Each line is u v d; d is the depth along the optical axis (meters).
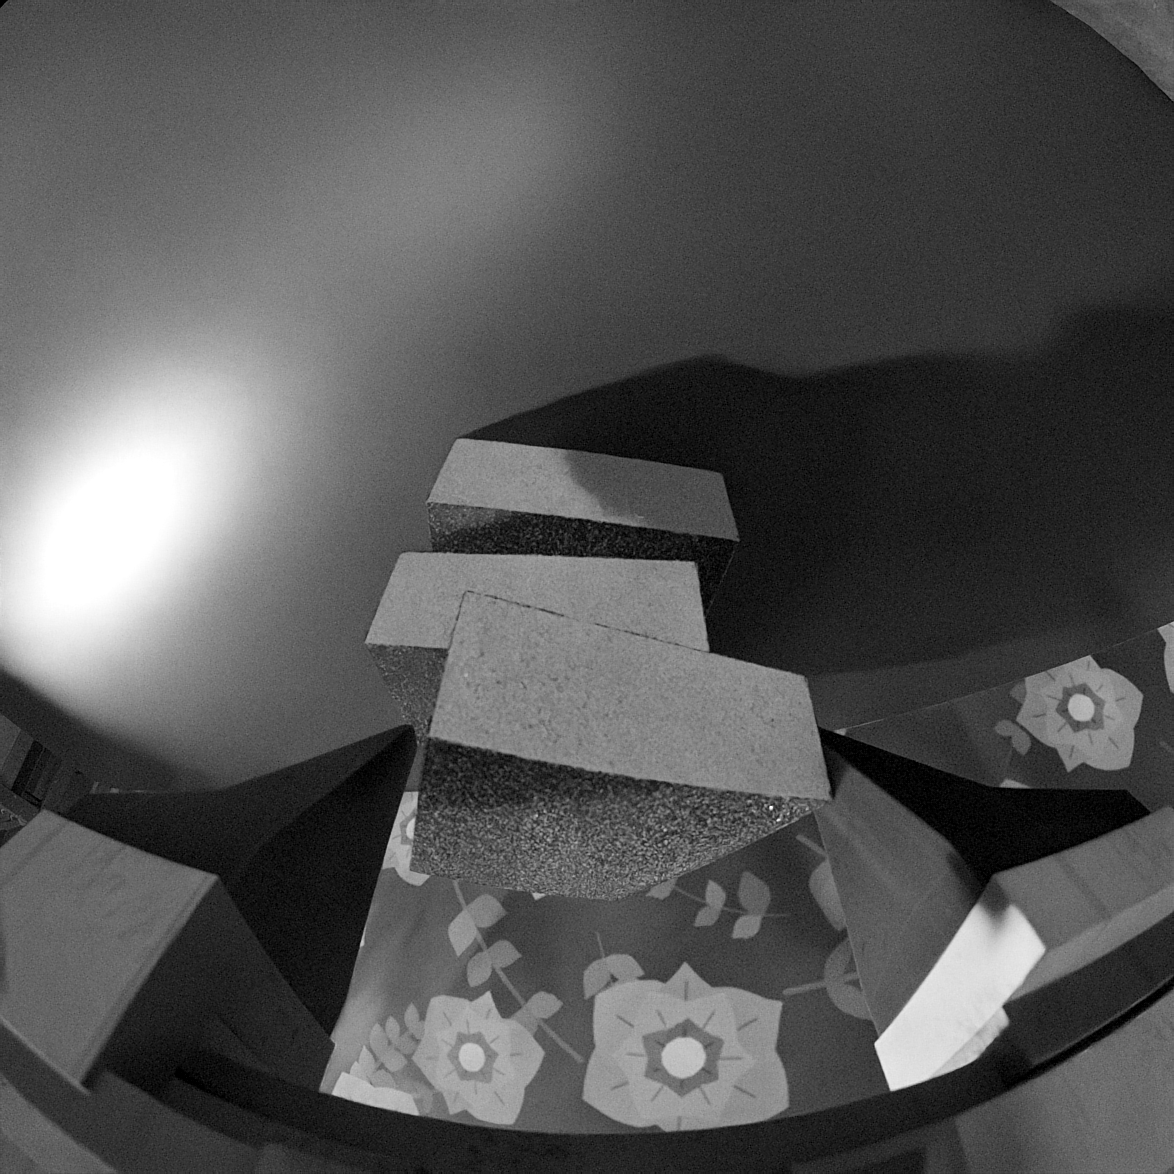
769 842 0.204
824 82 0.057
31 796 1.083
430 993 0.207
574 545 0.111
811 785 0.079
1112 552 0.132
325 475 0.129
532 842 0.098
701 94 0.063
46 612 0.189
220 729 0.265
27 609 0.189
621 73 0.061
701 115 0.066
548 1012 0.184
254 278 0.087
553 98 0.065
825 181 0.072
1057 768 0.160
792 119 0.064
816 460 0.121
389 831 0.085
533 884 0.132
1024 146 0.055
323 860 0.061
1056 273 0.073
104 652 0.213
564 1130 0.142
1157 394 0.086
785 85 0.059
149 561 0.156
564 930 0.211
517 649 0.078
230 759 0.304
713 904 0.195
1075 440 0.104
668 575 0.109
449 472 0.111
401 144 0.070
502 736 0.068
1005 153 0.058
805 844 0.196
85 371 0.096
